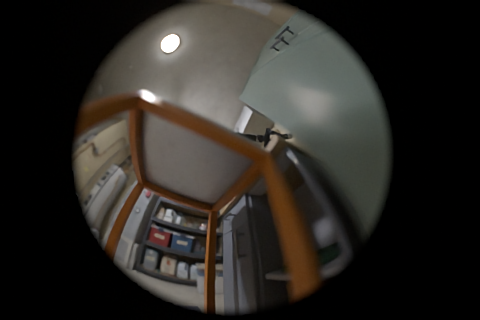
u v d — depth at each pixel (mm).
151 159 318
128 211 237
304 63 144
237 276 226
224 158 325
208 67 1085
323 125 98
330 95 90
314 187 179
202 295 318
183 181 393
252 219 366
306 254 73
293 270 67
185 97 1327
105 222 578
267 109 285
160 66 944
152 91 1168
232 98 1391
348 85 56
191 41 788
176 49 828
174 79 1127
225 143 251
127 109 141
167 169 350
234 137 252
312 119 119
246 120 1075
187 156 316
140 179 340
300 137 139
